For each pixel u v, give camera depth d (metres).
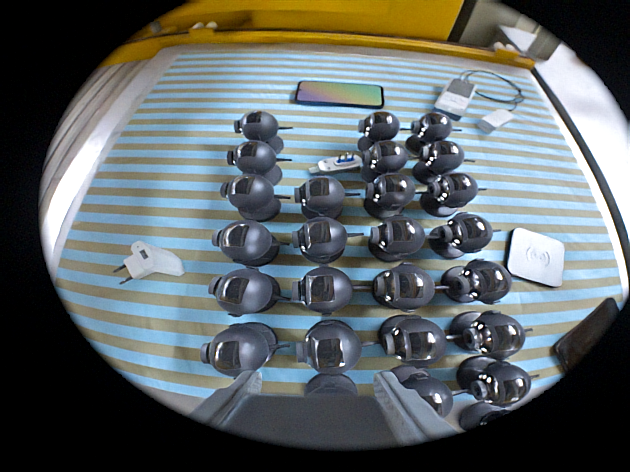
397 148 0.316
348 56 0.541
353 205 0.360
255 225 0.263
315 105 0.453
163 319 0.272
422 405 0.096
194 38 0.533
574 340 0.276
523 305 0.306
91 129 0.566
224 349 0.200
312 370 0.260
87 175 0.357
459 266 0.317
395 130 0.350
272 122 0.338
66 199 0.336
